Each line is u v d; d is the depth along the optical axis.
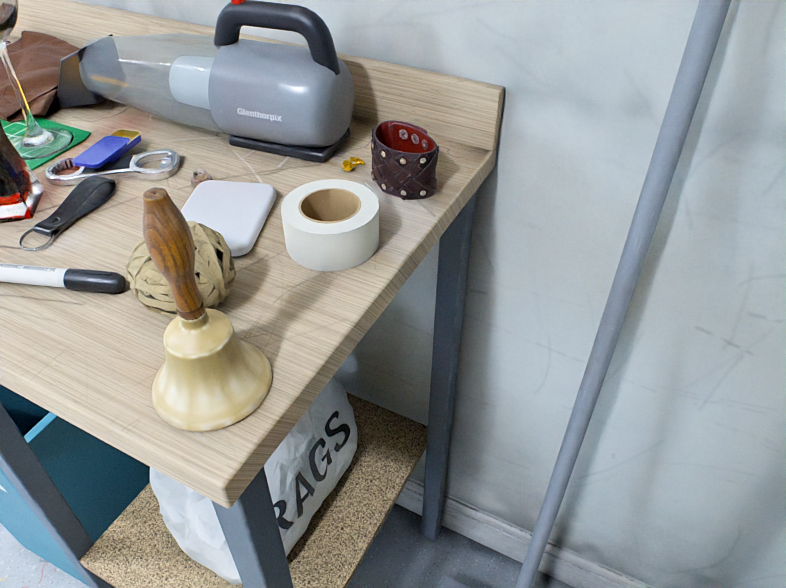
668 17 0.546
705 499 0.881
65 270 0.506
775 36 0.516
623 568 1.075
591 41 0.588
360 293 0.512
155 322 0.485
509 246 0.778
